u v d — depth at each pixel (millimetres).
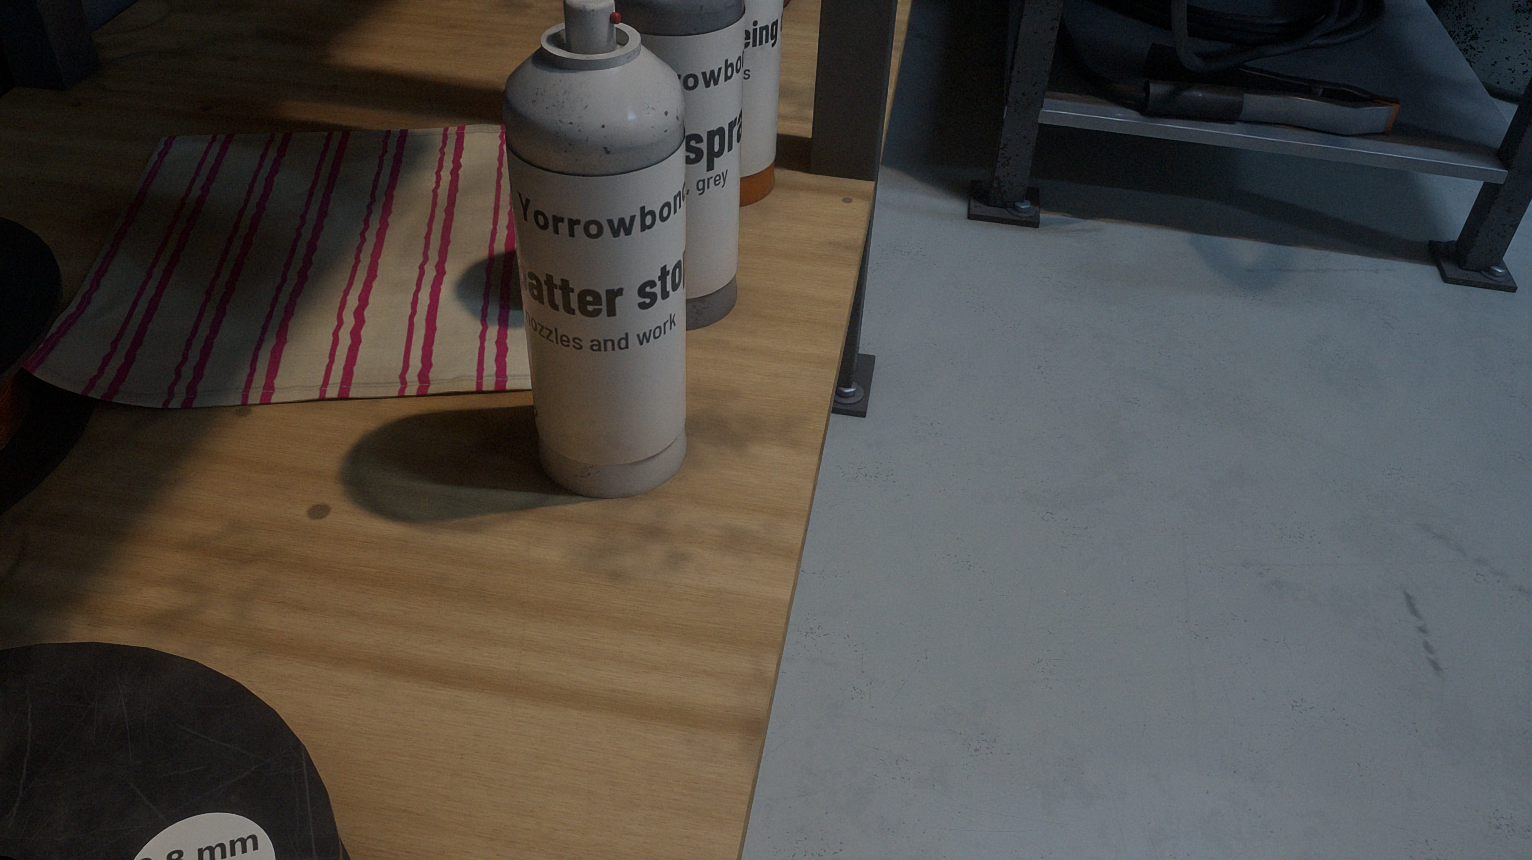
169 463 512
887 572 716
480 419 542
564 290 441
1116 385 861
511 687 433
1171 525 756
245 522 488
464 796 399
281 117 750
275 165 702
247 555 474
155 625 446
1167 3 1137
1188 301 946
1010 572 720
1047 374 867
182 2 882
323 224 656
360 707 423
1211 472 795
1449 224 1059
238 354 565
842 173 718
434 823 391
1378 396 865
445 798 398
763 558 486
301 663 436
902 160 1096
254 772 340
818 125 700
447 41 843
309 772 341
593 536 491
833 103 690
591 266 432
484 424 540
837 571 715
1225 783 615
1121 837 589
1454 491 791
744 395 563
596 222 420
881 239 993
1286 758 628
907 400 838
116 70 793
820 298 624
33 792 331
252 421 534
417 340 581
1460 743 638
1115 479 786
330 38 841
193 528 484
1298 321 932
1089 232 1017
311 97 772
